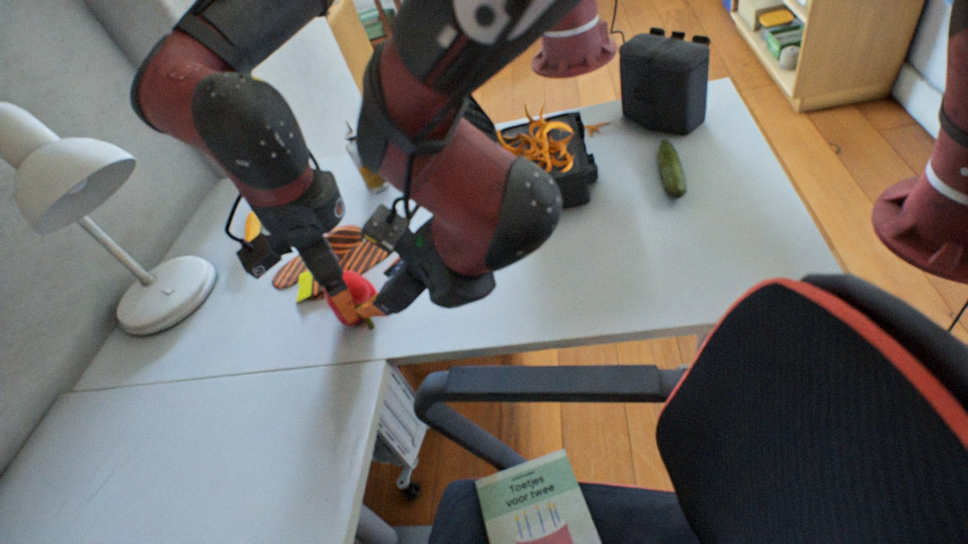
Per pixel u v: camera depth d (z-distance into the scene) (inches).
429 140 15.60
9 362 31.48
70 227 36.26
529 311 28.75
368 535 43.99
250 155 19.83
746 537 17.32
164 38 21.91
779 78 82.96
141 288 37.80
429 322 30.06
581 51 45.77
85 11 39.60
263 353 31.72
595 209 33.25
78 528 26.28
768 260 27.09
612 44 47.85
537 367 25.74
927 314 53.13
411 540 48.03
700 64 33.02
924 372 10.58
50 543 26.08
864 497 11.90
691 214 30.80
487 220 17.14
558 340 27.00
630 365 24.62
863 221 63.28
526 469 31.03
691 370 19.66
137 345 35.33
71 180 24.84
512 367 26.08
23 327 32.50
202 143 20.17
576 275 29.73
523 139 33.78
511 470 31.21
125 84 42.27
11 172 33.00
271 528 23.67
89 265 37.25
